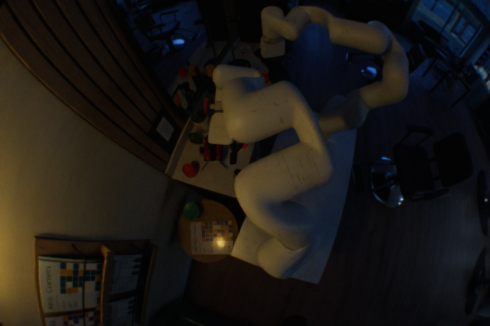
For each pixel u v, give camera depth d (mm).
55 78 184
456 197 1399
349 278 1285
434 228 1322
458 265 1029
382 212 1477
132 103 492
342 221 1485
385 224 1431
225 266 1399
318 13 380
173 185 949
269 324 1177
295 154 261
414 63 1355
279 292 1295
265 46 565
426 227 1347
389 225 1422
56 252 233
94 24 218
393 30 2944
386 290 1174
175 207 1017
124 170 550
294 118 263
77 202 343
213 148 595
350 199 1551
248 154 888
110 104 394
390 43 325
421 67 2368
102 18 230
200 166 877
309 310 1206
